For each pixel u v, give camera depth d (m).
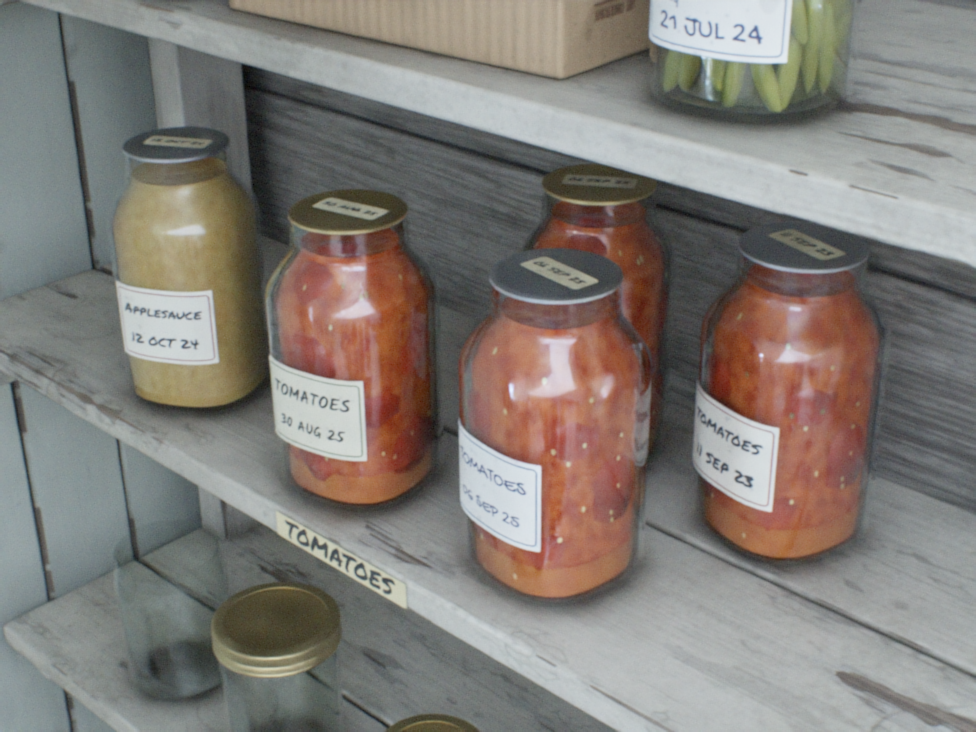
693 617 0.764
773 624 0.758
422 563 0.811
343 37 0.717
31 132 1.153
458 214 1.120
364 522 0.849
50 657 1.196
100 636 1.221
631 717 0.702
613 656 0.736
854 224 0.525
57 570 1.303
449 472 0.898
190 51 1.154
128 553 1.356
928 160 0.542
